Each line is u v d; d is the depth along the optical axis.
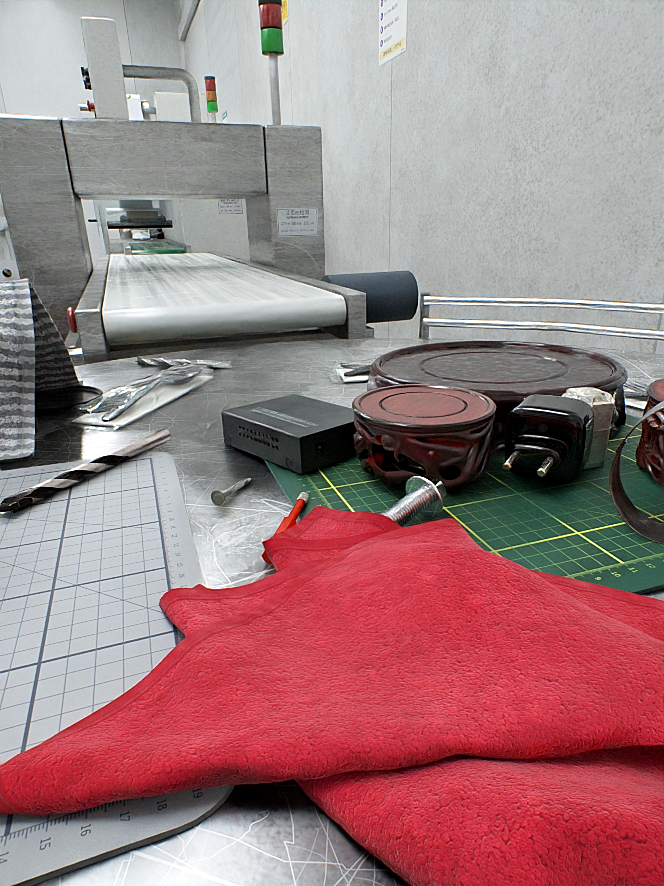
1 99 5.603
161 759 0.166
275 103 1.403
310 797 0.168
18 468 0.411
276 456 0.394
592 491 0.350
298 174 1.351
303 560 0.272
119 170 1.233
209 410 0.527
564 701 0.173
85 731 0.188
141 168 1.245
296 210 1.375
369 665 0.204
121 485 0.374
